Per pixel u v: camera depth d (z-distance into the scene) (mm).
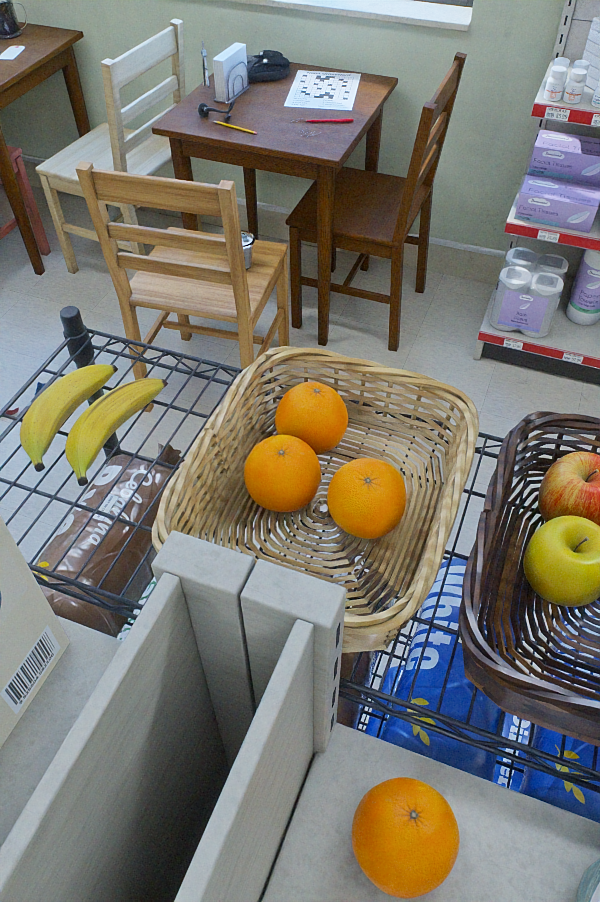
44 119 3149
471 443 688
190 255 2272
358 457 770
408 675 777
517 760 597
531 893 528
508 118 2437
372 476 660
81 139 2787
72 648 658
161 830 565
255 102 2324
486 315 2551
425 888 490
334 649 469
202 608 476
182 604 470
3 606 546
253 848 442
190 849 671
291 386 811
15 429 2406
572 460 678
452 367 2582
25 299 2866
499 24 2248
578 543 630
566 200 2190
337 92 2366
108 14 2697
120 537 881
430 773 584
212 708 609
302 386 740
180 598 464
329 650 452
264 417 810
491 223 2729
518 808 566
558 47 2163
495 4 2214
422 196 2487
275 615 443
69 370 2592
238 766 378
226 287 2161
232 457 760
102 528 883
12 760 593
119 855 488
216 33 2597
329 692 507
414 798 506
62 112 3088
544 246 2642
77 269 2977
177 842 621
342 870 539
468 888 531
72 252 2916
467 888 531
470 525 2134
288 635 457
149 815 526
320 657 463
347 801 570
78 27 2779
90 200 1848
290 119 2243
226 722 630
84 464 737
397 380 757
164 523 632
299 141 2149
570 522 632
